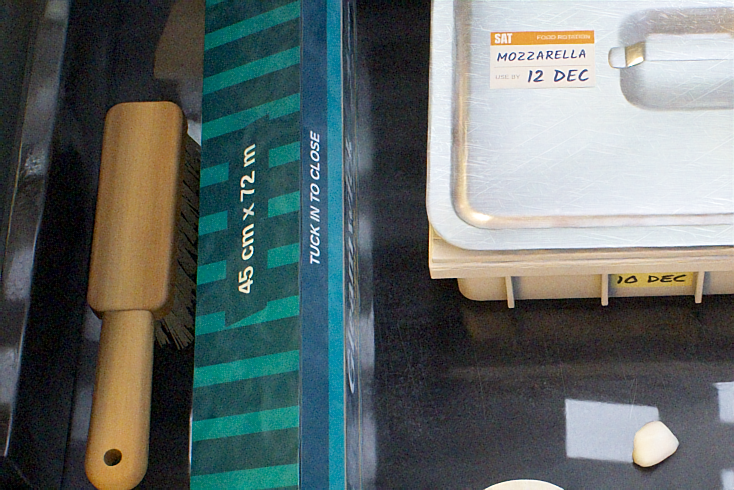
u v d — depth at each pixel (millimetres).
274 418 920
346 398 975
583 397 1051
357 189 1107
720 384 1054
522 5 1057
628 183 1003
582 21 1052
